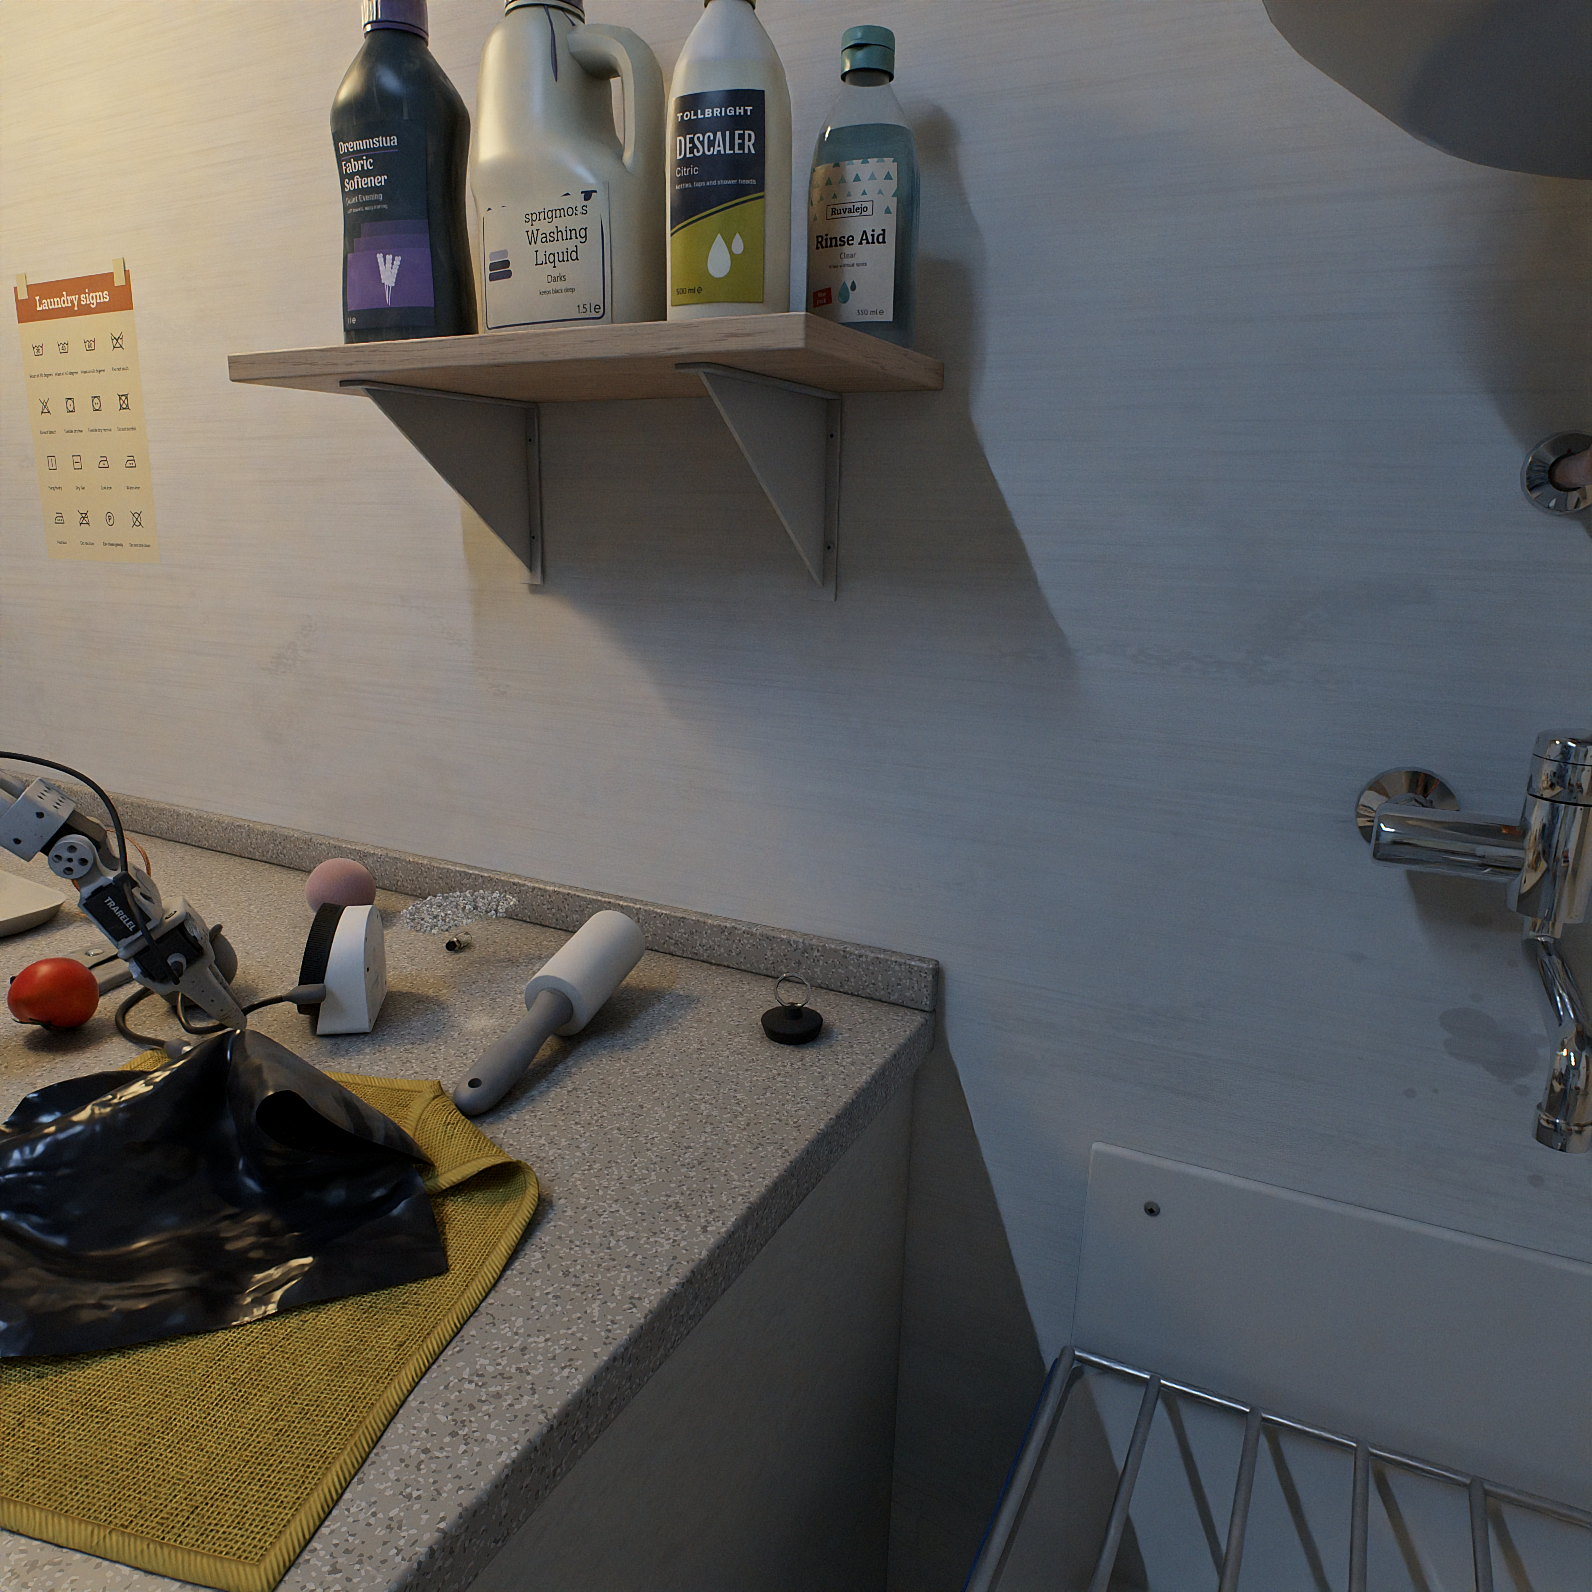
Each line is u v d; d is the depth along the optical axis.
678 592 0.917
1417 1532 0.785
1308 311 0.673
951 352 0.775
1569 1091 0.499
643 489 0.911
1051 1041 0.855
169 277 1.105
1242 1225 0.804
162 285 1.112
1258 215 0.673
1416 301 0.647
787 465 0.776
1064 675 0.789
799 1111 0.730
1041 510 0.771
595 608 0.957
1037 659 0.795
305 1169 0.591
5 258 1.216
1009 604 0.796
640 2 0.820
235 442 1.112
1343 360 0.670
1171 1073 0.817
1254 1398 0.829
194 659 1.212
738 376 0.688
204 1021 0.835
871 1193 0.855
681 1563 0.643
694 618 0.915
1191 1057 0.808
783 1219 0.669
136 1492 0.431
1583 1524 0.718
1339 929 0.743
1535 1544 0.751
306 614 1.118
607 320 0.734
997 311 0.755
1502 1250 0.727
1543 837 0.602
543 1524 0.508
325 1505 0.429
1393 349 0.657
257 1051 0.615
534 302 0.755
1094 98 0.699
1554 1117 0.506
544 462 0.948
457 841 1.091
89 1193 0.576
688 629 0.920
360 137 0.787
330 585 1.094
